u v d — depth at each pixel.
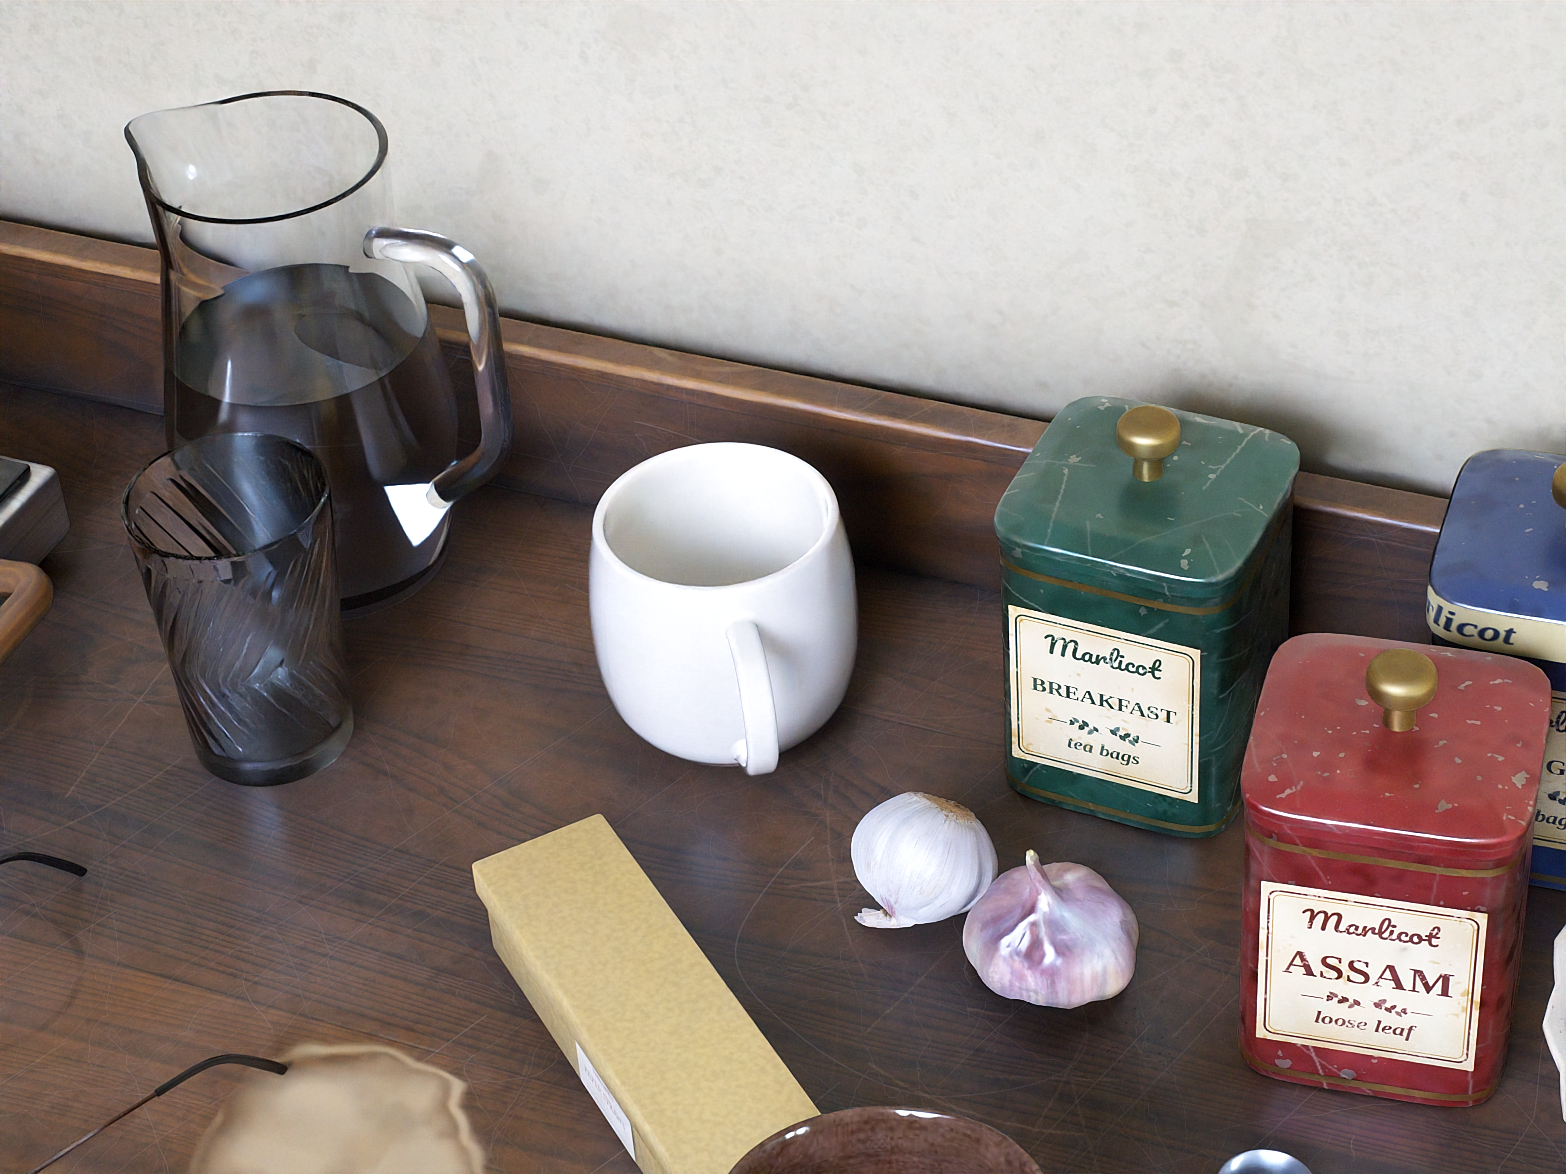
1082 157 1.265
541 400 1.389
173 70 1.416
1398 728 1.089
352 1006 1.202
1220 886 1.222
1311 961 1.108
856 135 1.299
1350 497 1.268
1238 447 1.211
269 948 1.227
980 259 1.312
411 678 1.338
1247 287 1.271
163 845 1.273
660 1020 1.132
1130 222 1.274
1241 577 1.173
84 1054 1.193
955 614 1.348
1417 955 1.093
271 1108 1.167
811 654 1.249
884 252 1.328
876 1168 1.039
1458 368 1.256
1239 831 1.243
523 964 1.186
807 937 1.215
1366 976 1.105
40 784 1.304
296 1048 1.188
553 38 1.328
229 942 1.231
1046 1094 1.150
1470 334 1.245
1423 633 1.283
